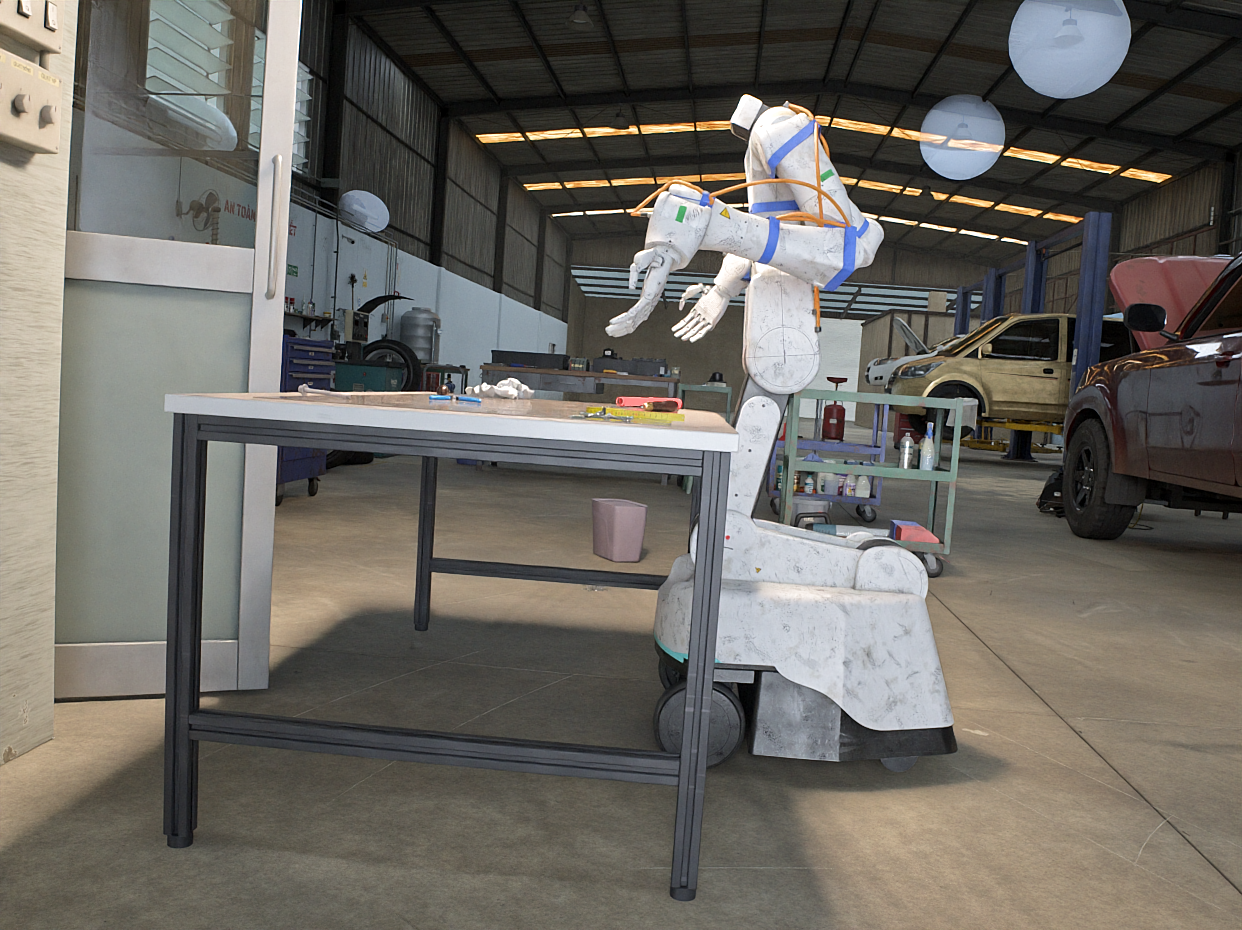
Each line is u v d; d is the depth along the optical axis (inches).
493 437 62.12
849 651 84.51
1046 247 673.95
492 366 341.46
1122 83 695.68
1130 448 243.36
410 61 727.65
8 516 74.78
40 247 76.00
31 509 77.39
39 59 73.07
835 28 689.65
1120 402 250.39
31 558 77.78
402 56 716.16
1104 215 573.27
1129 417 244.35
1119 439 248.69
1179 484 216.27
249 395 69.91
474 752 63.95
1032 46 594.38
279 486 225.03
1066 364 604.85
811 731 83.67
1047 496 329.31
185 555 63.77
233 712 65.64
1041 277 697.48
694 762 63.20
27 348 75.51
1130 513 257.29
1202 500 263.15
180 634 64.52
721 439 60.96
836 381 721.50
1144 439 233.78
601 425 61.30
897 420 727.13
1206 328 244.17
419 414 61.88
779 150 80.35
